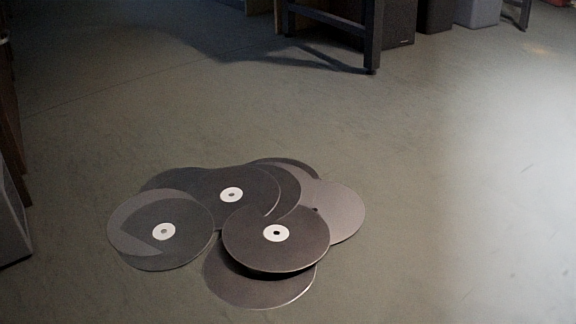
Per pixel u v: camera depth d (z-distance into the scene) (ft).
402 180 3.089
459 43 5.553
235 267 2.468
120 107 4.184
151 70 4.933
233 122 3.832
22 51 6.211
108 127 3.861
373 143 3.496
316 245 2.551
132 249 2.579
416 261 2.451
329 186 3.029
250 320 2.166
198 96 4.288
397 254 2.507
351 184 3.071
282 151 3.436
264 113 3.948
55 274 2.397
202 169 3.258
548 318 1.994
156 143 3.595
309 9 5.080
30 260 2.483
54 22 7.568
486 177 3.079
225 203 2.890
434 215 2.769
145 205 2.910
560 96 4.262
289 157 3.366
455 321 2.076
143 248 2.583
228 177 3.116
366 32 4.373
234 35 5.823
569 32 6.580
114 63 5.232
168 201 2.928
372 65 4.512
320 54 5.125
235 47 5.415
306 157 3.359
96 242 2.639
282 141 3.554
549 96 4.250
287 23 5.526
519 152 3.342
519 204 2.804
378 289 2.301
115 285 2.350
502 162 3.231
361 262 2.472
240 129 3.730
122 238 2.661
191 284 2.369
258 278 2.398
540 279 2.233
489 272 2.329
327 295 2.287
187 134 3.694
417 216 2.770
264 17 6.512
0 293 2.233
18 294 2.242
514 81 4.546
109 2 8.408
